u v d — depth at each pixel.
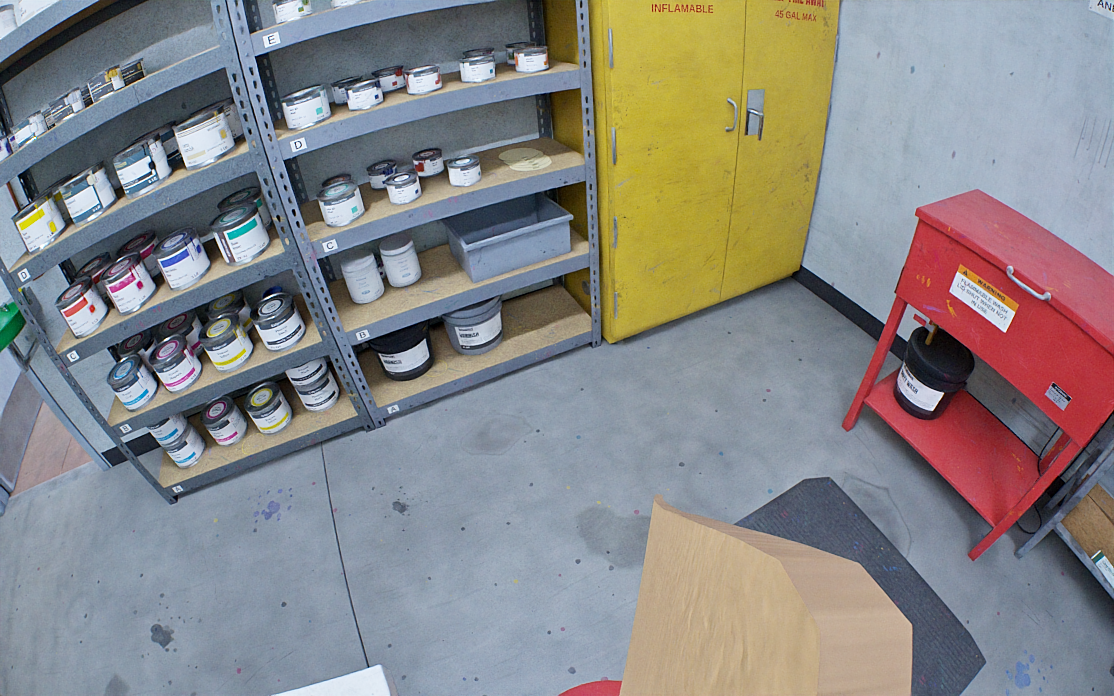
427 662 1.164
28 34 0.541
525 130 1.786
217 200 1.401
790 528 1.385
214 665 1.094
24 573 1.193
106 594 1.214
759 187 1.848
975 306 1.010
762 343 2.040
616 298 1.855
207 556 1.390
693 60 1.390
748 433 1.690
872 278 1.915
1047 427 1.242
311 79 1.330
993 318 0.965
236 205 1.280
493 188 1.478
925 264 1.128
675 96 1.449
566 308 2.144
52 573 1.229
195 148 1.008
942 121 1.315
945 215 1.055
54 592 1.167
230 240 1.203
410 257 1.656
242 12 0.852
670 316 2.063
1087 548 0.869
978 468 1.241
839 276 2.096
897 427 1.418
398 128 1.572
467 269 1.697
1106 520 0.843
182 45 1.044
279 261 1.294
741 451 1.634
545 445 1.724
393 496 1.591
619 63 1.306
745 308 2.230
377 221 1.372
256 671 1.101
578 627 1.232
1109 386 0.668
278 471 1.681
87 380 1.442
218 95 1.205
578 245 1.828
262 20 1.134
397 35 1.370
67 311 1.011
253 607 1.262
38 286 1.147
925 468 1.471
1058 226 1.032
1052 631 0.894
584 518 1.496
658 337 2.115
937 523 1.302
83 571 1.268
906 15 1.232
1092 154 0.822
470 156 1.502
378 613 1.274
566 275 2.248
